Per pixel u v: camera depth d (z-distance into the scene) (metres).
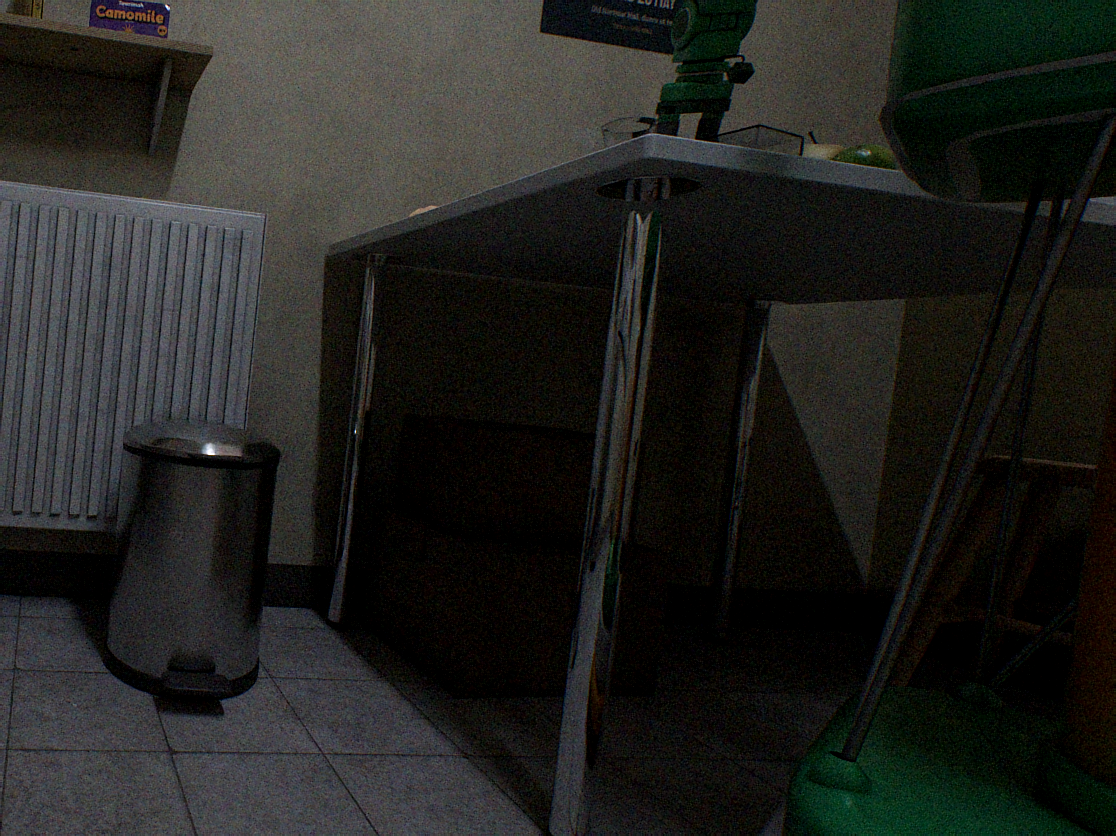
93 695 0.957
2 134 1.262
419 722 0.967
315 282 1.355
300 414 1.363
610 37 1.412
